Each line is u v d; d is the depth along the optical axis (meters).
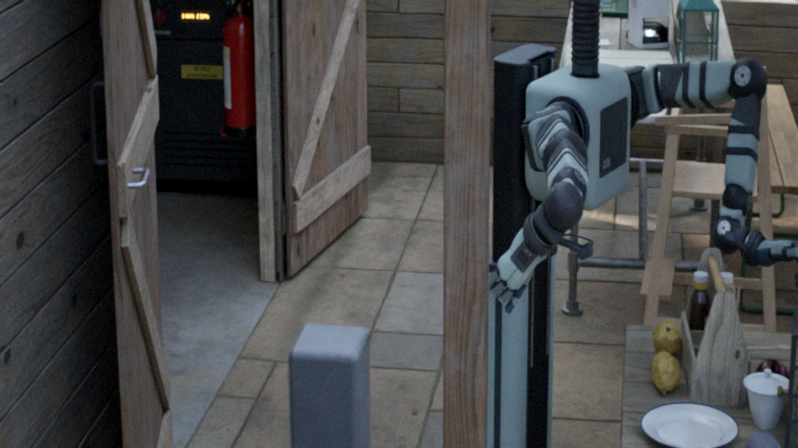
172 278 6.292
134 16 3.912
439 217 6.956
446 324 2.468
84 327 3.973
